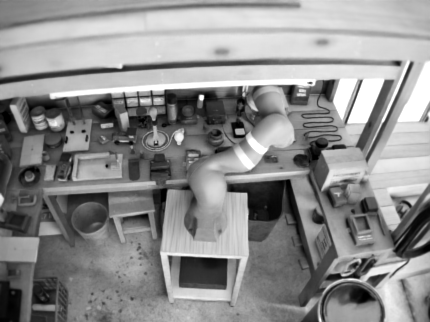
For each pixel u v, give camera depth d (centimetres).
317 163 228.6
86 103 266.8
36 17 106.8
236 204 225.5
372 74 182.9
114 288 277.1
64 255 291.7
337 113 272.9
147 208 270.2
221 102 262.2
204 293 263.1
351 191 214.6
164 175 218.8
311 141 252.9
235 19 109.5
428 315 258.2
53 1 113.4
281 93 262.4
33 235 201.6
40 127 251.1
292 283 284.8
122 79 170.0
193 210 200.1
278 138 174.2
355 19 114.5
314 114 271.0
